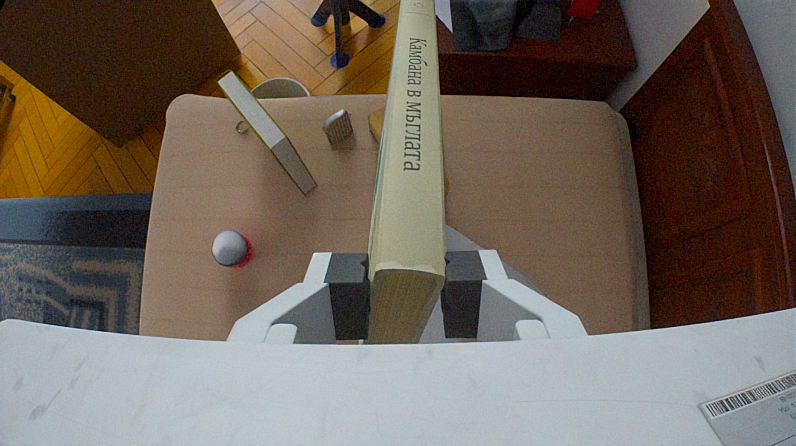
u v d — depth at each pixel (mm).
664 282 566
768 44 371
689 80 492
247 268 592
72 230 1134
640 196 652
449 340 566
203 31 1057
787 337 58
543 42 683
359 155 627
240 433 50
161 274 591
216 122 645
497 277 99
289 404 55
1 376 52
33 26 645
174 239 602
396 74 157
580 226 597
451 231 600
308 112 647
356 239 599
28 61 698
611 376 57
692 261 505
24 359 57
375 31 1271
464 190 613
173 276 589
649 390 54
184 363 61
